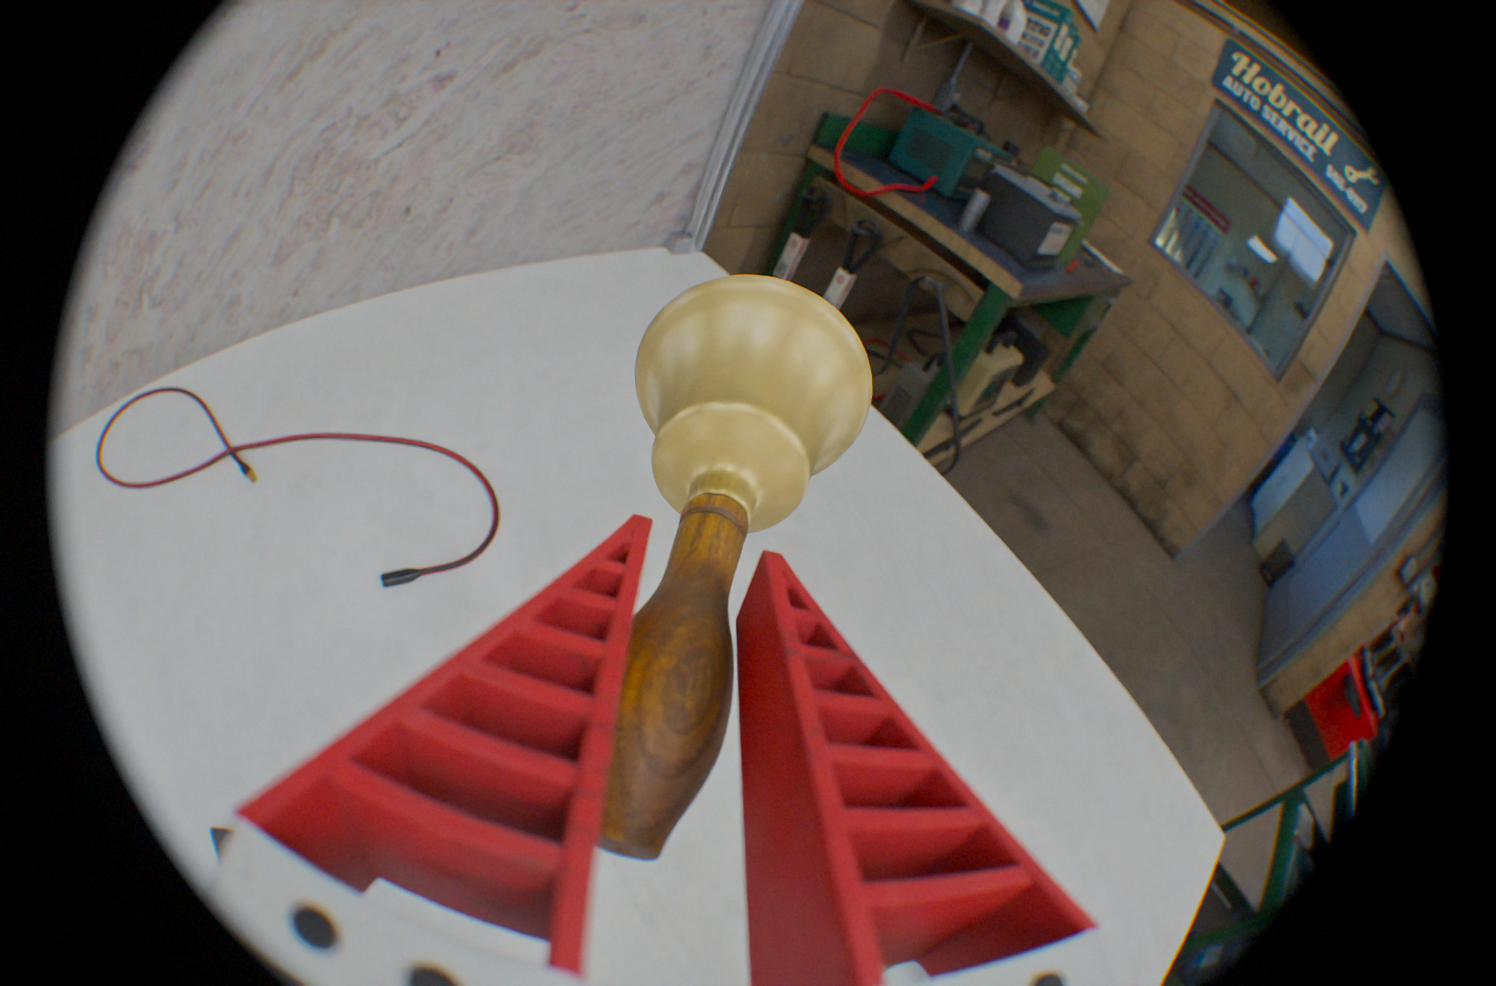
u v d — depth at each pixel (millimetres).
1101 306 1846
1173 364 1941
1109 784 433
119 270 220
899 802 65
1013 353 1736
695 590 117
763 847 61
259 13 179
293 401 441
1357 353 2318
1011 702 484
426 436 482
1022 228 1021
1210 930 607
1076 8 1187
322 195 428
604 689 61
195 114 203
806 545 546
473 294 646
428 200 546
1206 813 411
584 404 578
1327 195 931
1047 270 1135
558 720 57
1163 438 2074
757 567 115
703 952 260
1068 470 2275
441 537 422
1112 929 291
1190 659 1700
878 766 62
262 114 284
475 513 450
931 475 683
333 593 346
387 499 423
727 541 133
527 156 595
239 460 361
